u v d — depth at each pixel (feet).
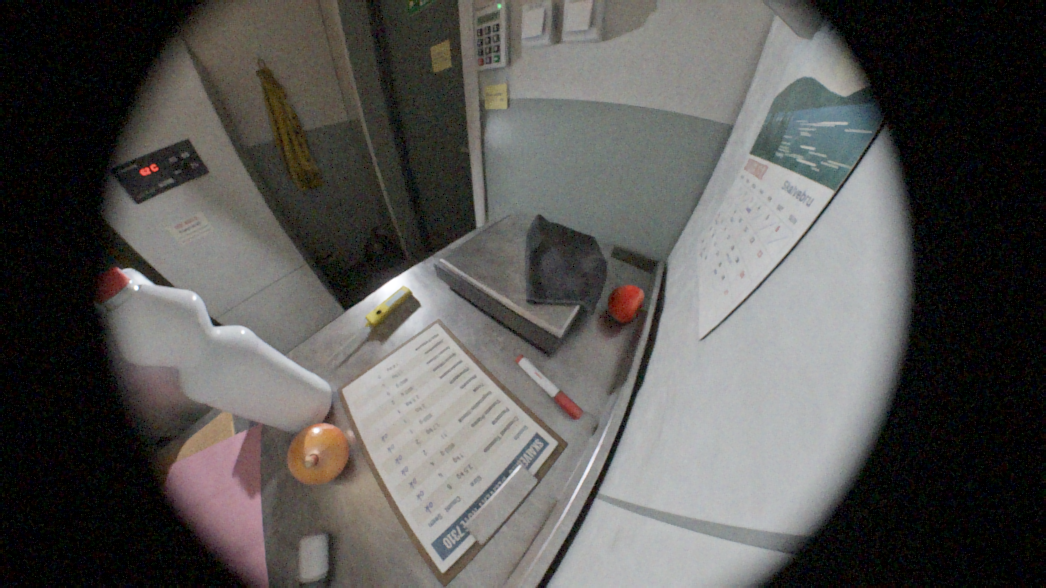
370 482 0.663
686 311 0.772
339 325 1.287
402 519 0.568
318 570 0.354
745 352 0.336
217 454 0.574
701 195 1.243
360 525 0.534
